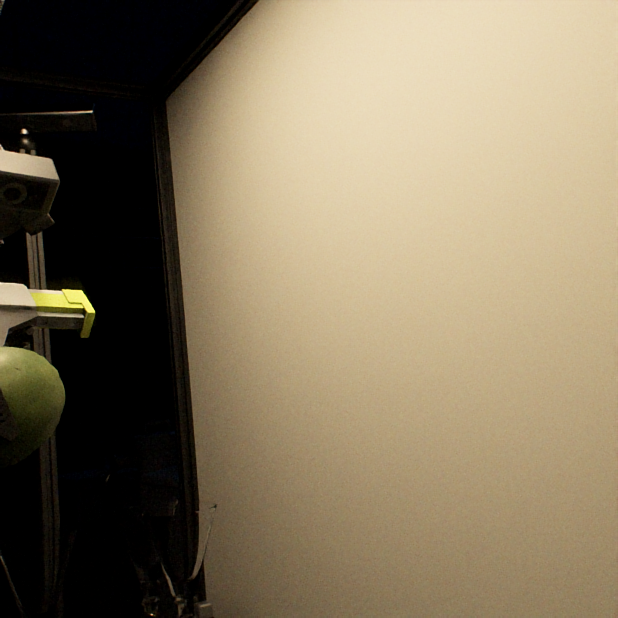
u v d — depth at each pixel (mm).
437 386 618
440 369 614
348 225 719
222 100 946
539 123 520
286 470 840
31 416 397
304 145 783
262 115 858
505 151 547
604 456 486
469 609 598
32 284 955
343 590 750
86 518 4865
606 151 477
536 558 537
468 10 575
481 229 570
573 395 504
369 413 701
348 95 712
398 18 646
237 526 951
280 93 822
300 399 808
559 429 515
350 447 730
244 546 936
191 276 1052
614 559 484
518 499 549
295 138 798
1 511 4703
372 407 697
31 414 397
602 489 488
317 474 784
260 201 870
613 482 481
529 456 538
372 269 689
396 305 661
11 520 4749
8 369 398
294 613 835
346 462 737
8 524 4731
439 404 617
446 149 600
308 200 780
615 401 477
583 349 496
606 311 480
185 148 1053
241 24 894
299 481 816
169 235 1087
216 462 1001
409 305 645
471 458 588
